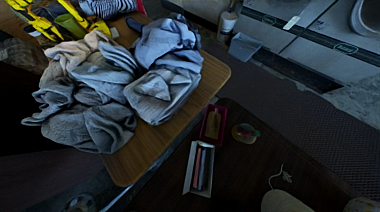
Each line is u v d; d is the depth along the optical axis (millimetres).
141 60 393
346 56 945
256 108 1175
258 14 1179
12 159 357
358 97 1219
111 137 328
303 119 1106
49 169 503
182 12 2050
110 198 296
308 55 1127
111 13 692
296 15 983
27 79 622
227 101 451
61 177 604
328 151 968
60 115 297
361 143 989
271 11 1086
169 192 317
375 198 815
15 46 738
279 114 1145
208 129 362
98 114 307
